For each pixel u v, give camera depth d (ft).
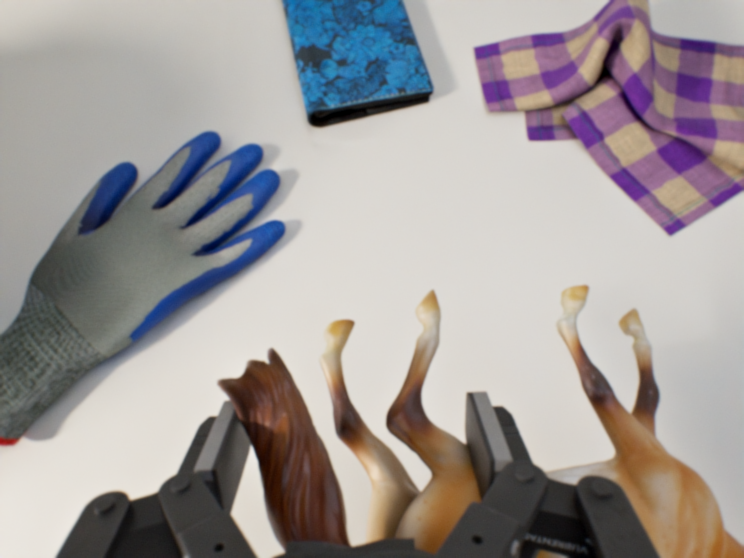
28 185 1.299
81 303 1.055
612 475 0.623
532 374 1.000
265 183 1.184
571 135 1.205
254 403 0.559
